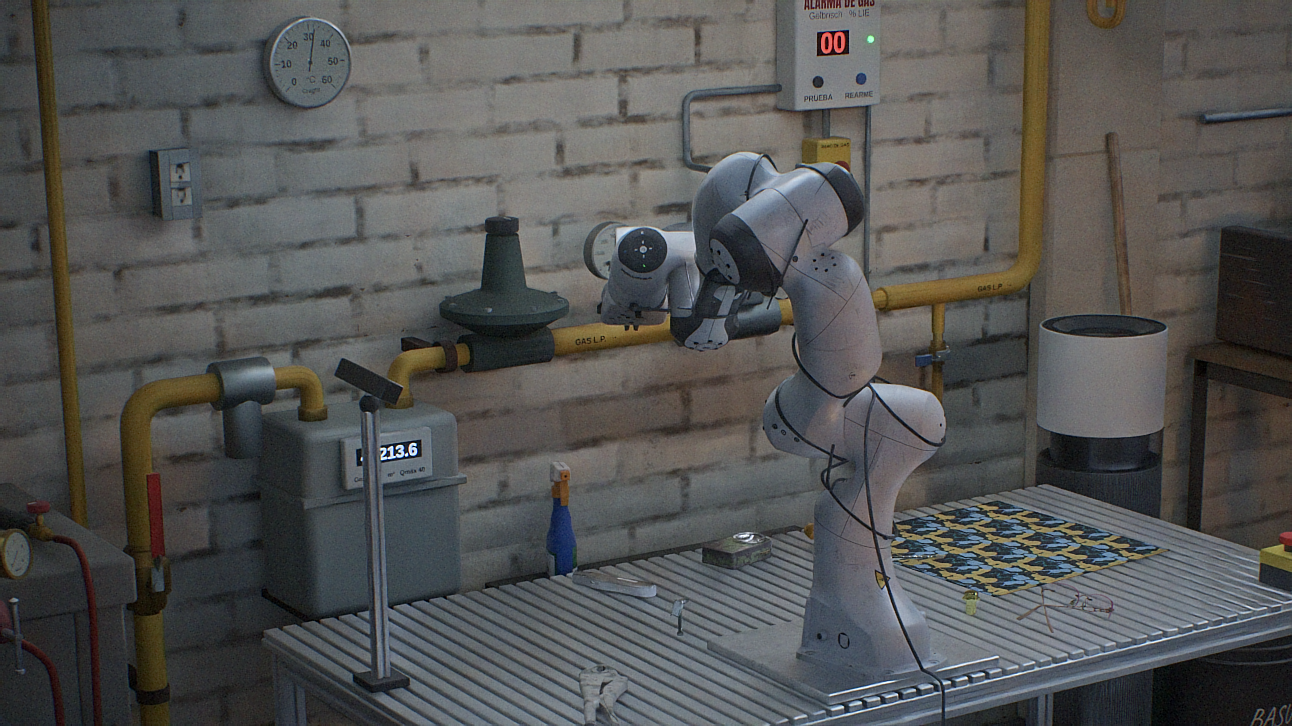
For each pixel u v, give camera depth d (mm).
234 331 4276
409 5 4318
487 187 4482
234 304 4271
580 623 3802
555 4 4474
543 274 4589
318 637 3764
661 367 4774
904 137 4972
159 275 4179
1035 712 4649
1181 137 5377
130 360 4189
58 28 3993
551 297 4380
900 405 3476
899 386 3507
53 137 3936
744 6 4698
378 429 3435
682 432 4840
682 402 4824
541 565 4724
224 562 4362
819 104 4756
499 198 4506
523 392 4622
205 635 4373
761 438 4943
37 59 3904
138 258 4157
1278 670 4981
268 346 4322
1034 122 4936
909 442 3476
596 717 3407
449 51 4379
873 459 3492
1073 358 4706
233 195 4222
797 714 3410
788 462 4991
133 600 3687
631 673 3577
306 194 4298
